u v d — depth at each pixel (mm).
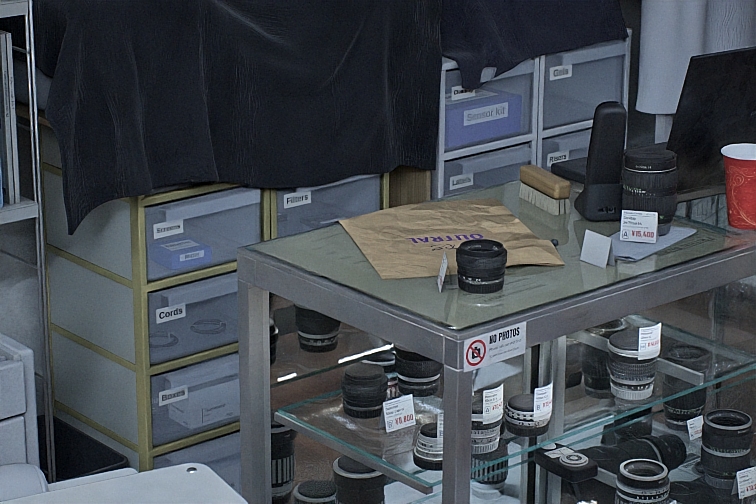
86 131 3238
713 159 2872
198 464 2101
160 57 3310
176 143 3327
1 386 3241
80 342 3601
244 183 3449
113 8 3232
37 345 3717
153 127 3317
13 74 3395
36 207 3228
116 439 3571
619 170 2778
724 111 2827
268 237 3560
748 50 2785
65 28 3224
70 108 3186
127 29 3254
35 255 3666
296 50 3535
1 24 3374
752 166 2725
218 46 3378
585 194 2780
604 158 2763
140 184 3261
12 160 3200
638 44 4638
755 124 2884
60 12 3222
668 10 3993
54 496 2023
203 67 3357
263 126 3453
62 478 3710
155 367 3460
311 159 3542
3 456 3275
